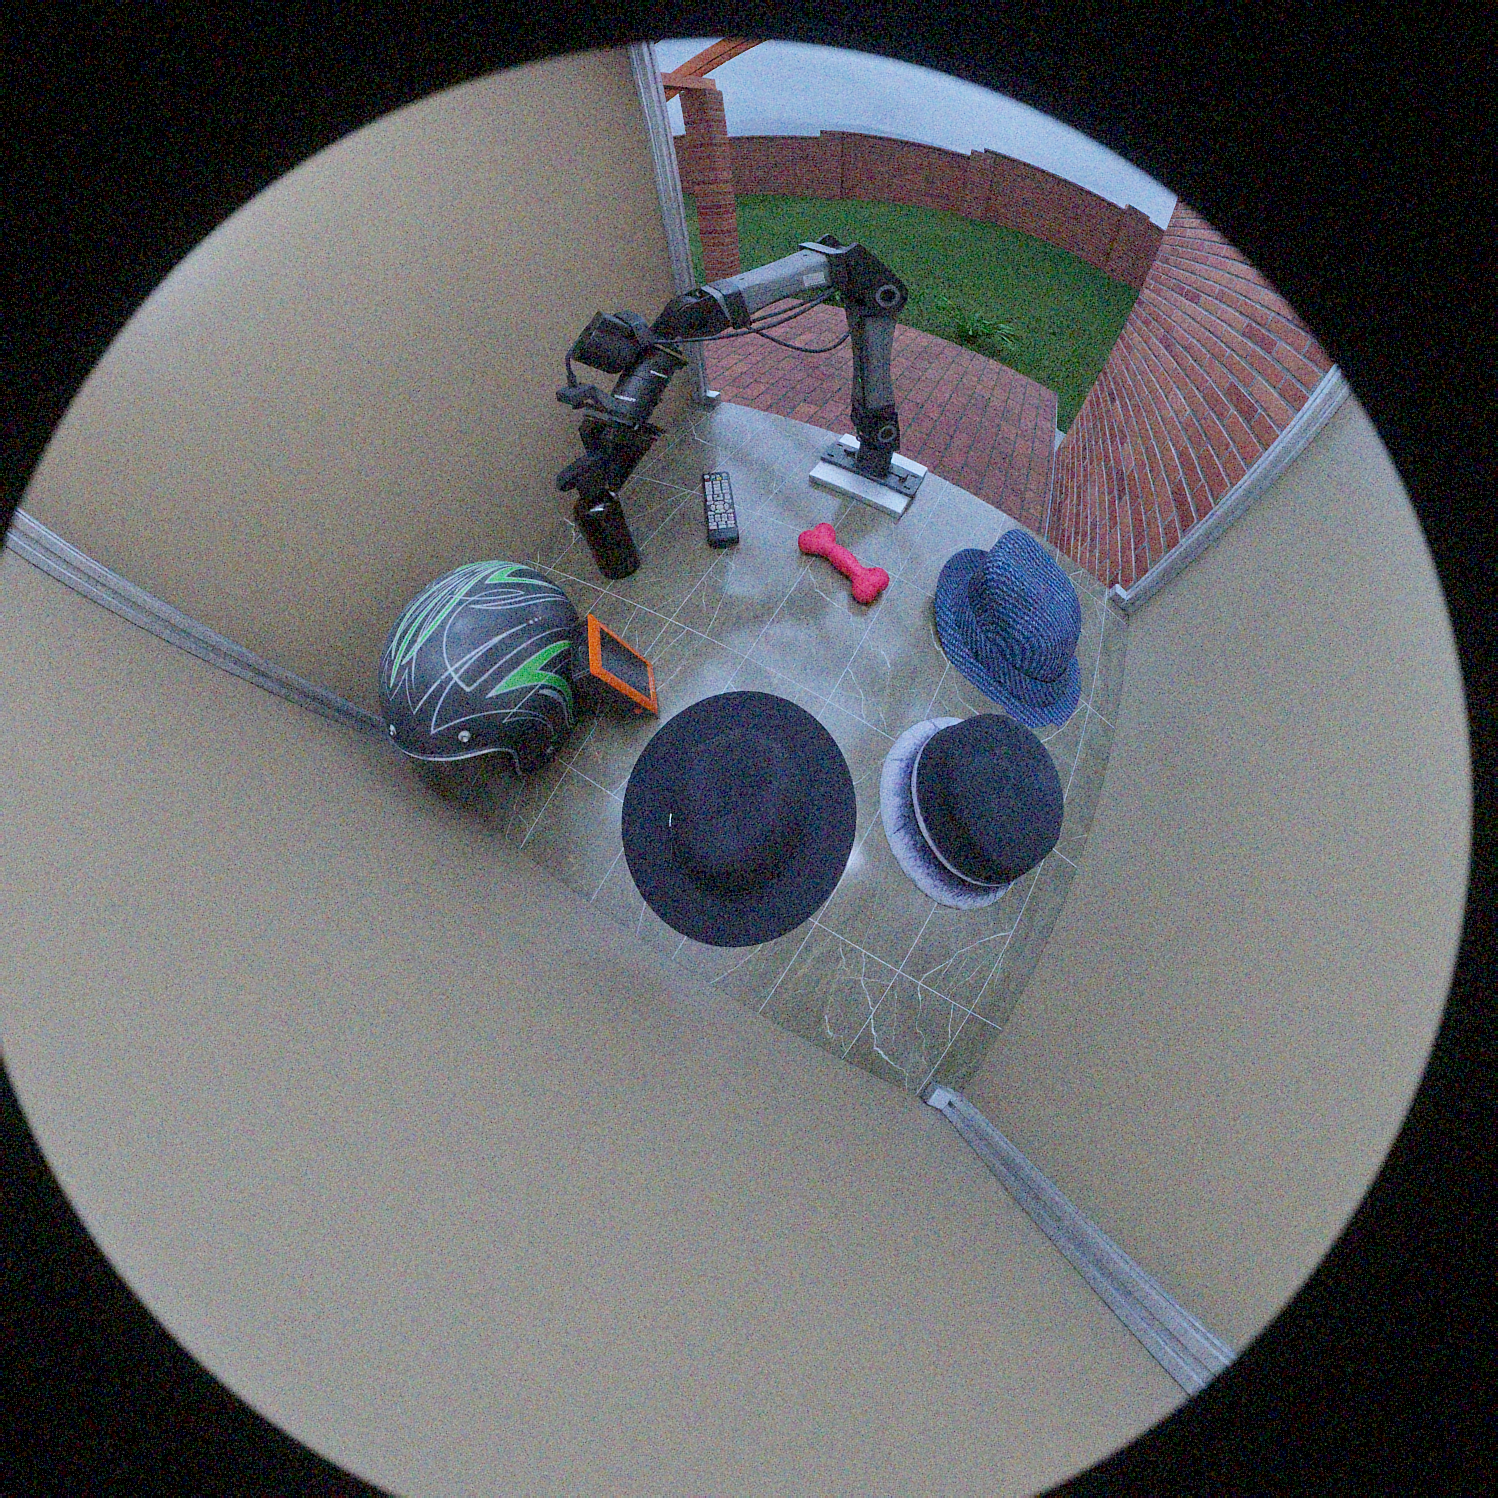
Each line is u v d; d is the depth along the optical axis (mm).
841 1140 272
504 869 461
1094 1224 149
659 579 641
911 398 1721
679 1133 199
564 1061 208
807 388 1772
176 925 73
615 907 560
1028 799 377
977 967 504
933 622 591
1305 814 130
